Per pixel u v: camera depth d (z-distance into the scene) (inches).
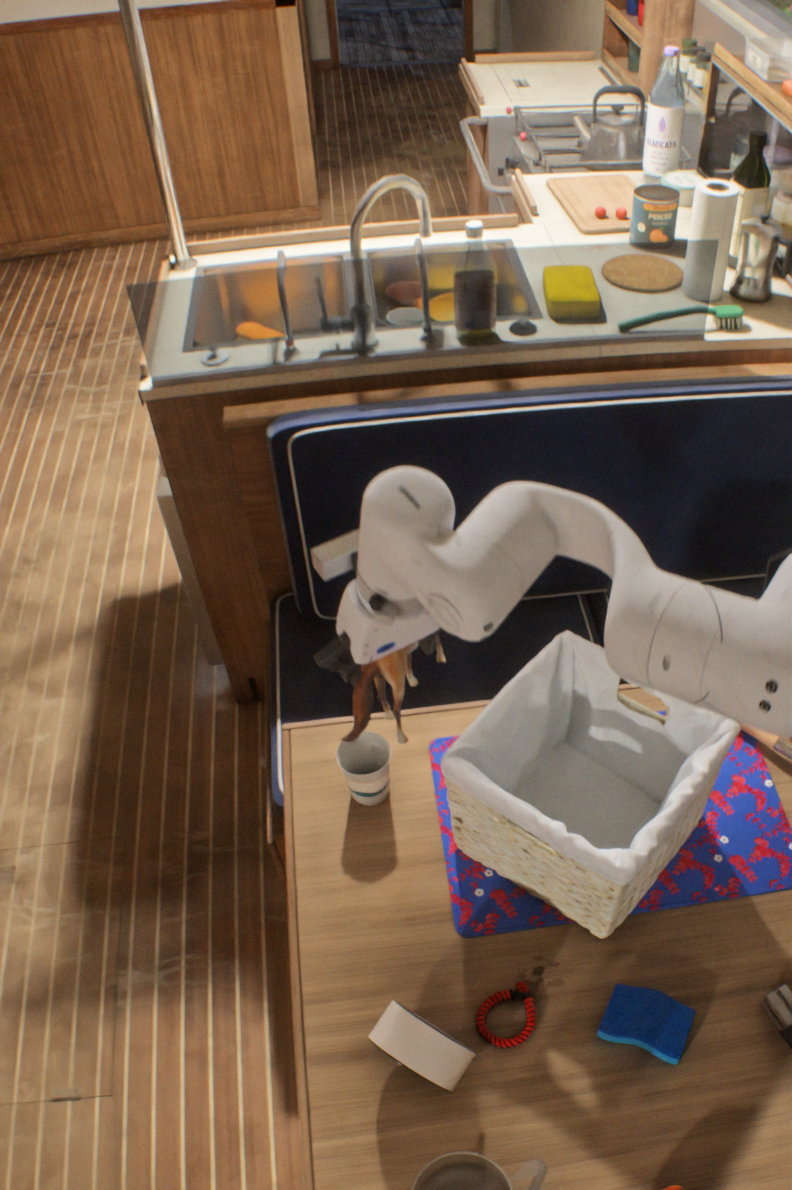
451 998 45.29
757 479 70.65
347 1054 43.47
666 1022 43.45
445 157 181.57
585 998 45.32
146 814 84.81
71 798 85.75
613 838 50.19
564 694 50.24
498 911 48.15
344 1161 40.36
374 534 30.08
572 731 52.50
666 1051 42.59
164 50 135.58
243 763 88.46
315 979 45.79
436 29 247.41
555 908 48.27
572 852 41.52
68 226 154.38
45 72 134.58
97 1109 68.11
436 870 49.66
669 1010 43.82
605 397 64.80
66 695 93.44
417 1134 41.19
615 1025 43.38
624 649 27.03
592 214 82.29
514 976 46.02
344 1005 44.99
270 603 78.03
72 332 138.77
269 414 64.44
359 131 192.11
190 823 84.30
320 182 173.75
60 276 151.18
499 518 30.21
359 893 48.78
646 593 26.83
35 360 133.88
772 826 51.32
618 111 90.86
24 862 81.41
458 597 29.27
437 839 50.83
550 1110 41.92
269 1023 72.92
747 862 49.93
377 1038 40.22
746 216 73.09
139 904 79.16
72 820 84.26
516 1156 40.61
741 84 76.88
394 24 251.52
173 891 80.01
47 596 102.30
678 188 83.54
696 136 103.21
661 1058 43.22
